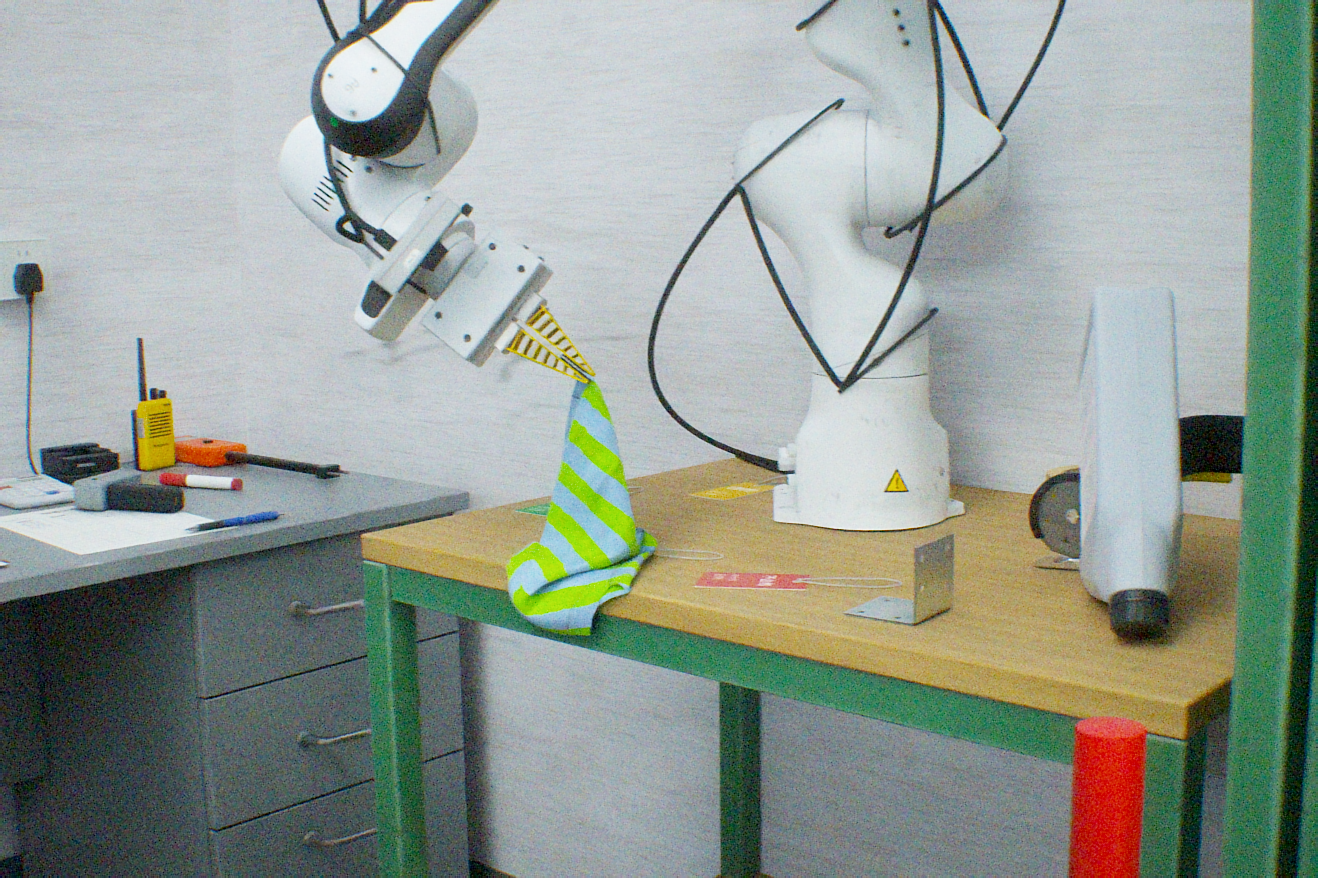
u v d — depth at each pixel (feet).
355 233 4.429
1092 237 5.184
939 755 5.841
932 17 4.495
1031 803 5.596
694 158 6.288
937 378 5.657
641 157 6.476
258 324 8.456
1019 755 5.608
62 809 7.310
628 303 6.622
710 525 5.023
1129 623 3.561
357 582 6.802
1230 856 2.602
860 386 4.863
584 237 6.747
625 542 4.360
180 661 6.370
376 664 5.013
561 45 6.703
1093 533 3.744
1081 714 3.351
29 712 7.247
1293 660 2.513
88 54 7.737
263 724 6.501
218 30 8.271
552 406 7.002
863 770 6.087
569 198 6.779
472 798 7.717
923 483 4.937
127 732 6.760
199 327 8.360
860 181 4.776
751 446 6.271
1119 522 3.647
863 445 4.880
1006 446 5.500
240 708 6.411
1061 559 4.343
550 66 6.761
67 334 7.801
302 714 6.643
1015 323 5.418
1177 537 3.654
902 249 5.690
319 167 4.495
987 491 5.494
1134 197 5.066
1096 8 5.068
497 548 4.748
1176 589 4.097
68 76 7.670
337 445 8.103
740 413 6.288
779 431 6.168
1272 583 2.502
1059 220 5.258
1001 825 5.692
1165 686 3.298
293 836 6.657
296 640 6.591
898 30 4.593
